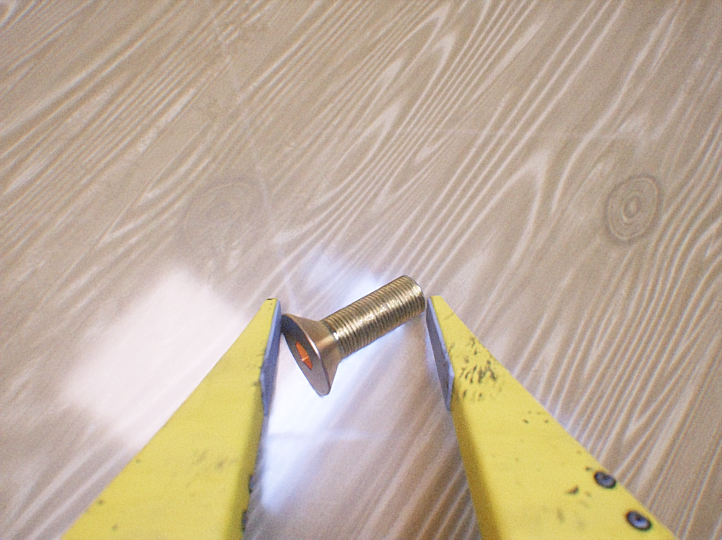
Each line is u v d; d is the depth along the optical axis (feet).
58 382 0.575
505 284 0.677
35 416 0.563
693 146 0.775
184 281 0.622
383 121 0.717
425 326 0.648
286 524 0.568
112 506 0.350
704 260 0.727
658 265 0.715
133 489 0.362
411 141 0.715
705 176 0.764
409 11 0.771
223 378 0.468
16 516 0.537
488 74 0.761
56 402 0.570
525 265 0.688
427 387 0.628
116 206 0.635
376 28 0.756
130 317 0.603
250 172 0.671
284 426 0.594
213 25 0.720
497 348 0.653
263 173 0.673
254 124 0.689
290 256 0.648
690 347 0.689
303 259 0.650
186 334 0.607
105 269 0.614
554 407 0.643
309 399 0.606
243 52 0.716
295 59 0.724
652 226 0.730
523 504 0.350
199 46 0.709
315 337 0.532
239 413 0.428
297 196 0.671
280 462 0.584
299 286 0.640
